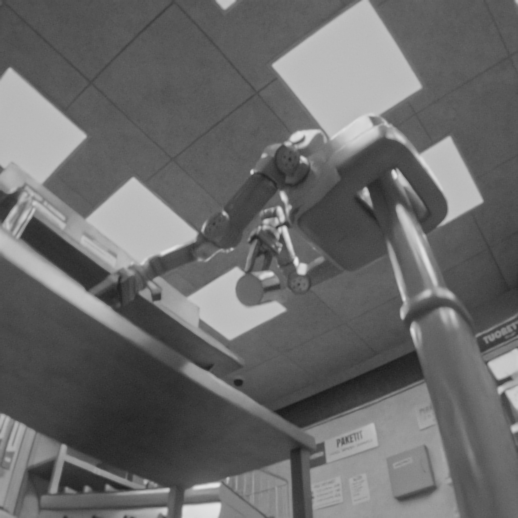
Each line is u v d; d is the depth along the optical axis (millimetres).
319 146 1255
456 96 2154
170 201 2587
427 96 2160
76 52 1962
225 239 996
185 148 2358
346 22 1903
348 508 2988
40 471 2376
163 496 1426
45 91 2086
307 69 2063
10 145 2272
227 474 1144
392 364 3495
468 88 2120
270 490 3517
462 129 2284
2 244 606
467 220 2715
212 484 1414
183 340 1308
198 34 1942
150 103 2171
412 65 2037
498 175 2483
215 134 2304
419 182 911
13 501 2231
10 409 915
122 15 1858
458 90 2130
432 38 1949
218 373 1428
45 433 991
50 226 1015
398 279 750
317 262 1264
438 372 578
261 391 4010
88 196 2543
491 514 421
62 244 1048
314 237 1013
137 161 2398
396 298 3196
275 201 2605
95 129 2253
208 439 993
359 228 991
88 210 2611
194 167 2437
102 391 849
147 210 2615
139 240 2769
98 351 758
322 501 3148
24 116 2161
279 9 1871
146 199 2561
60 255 1072
